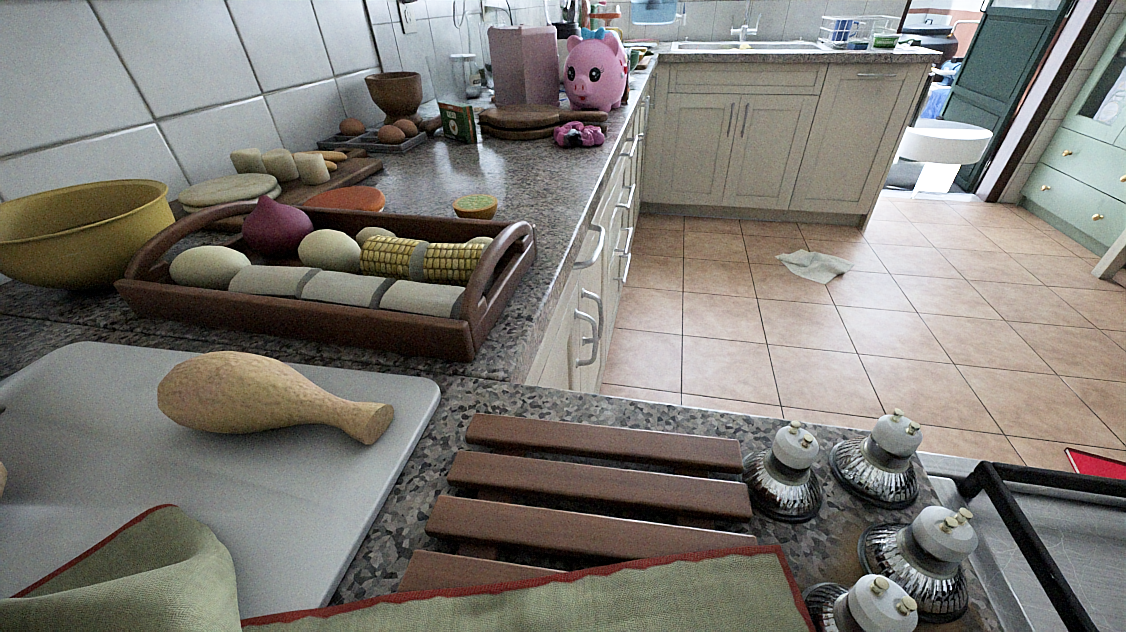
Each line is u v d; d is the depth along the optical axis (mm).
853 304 1973
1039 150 2644
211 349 394
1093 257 2267
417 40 1217
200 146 692
